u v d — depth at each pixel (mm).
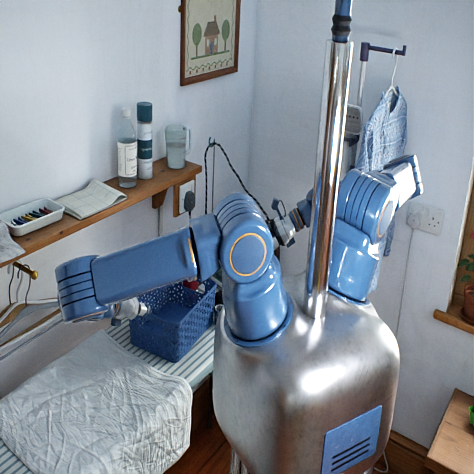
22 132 1657
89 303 1070
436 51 2170
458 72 2141
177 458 1653
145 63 2037
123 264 1079
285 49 2549
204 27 2274
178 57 2185
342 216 1283
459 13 2092
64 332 1968
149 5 1994
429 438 2568
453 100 2175
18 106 1628
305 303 1214
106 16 1838
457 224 2274
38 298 1837
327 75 1063
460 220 2263
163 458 1601
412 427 2607
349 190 1266
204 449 2749
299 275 1356
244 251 1072
